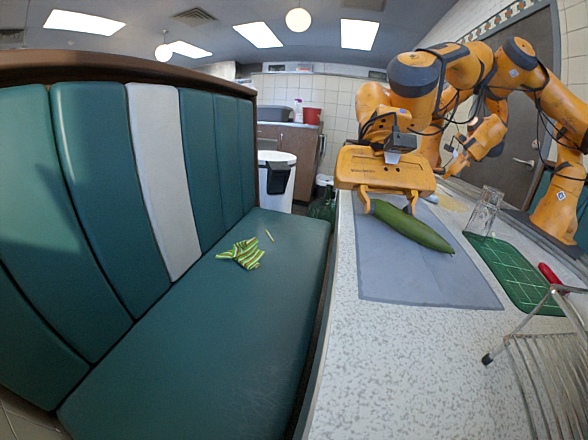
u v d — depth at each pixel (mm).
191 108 465
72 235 228
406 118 263
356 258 230
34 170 155
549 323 78
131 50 2764
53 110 165
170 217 467
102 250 288
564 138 165
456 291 166
